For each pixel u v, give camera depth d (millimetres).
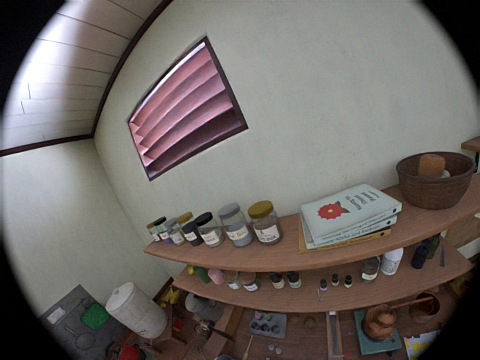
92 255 605
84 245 578
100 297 512
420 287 148
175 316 716
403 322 206
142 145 626
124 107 527
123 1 173
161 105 488
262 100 338
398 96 199
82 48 226
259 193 440
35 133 309
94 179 787
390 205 177
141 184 675
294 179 387
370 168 295
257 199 450
